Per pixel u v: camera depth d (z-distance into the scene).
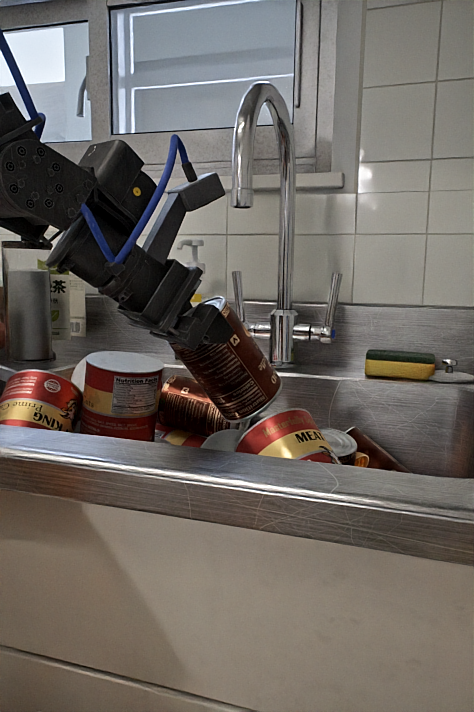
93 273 0.542
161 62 1.002
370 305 0.907
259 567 0.409
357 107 0.879
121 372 0.693
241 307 0.905
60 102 1.110
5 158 0.456
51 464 0.435
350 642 0.394
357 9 0.863
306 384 0.829
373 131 0.871
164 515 0.429
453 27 0.821
